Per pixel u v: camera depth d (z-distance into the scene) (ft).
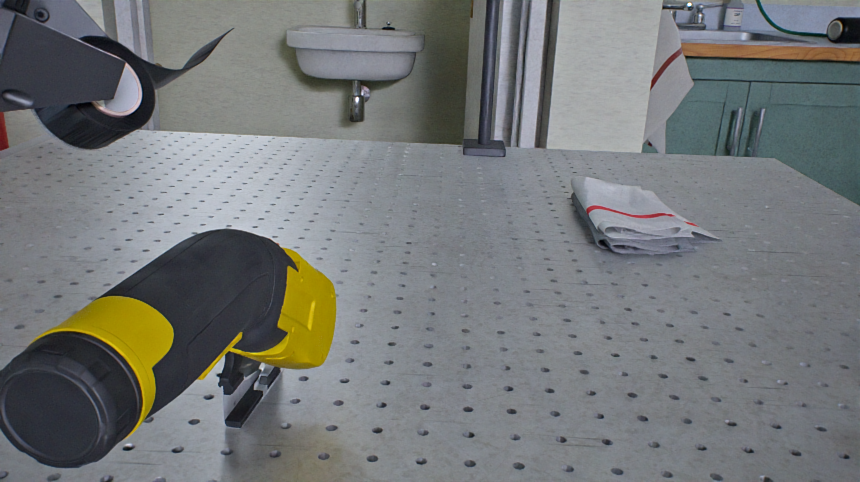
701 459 1.296
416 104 9.132
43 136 3.484
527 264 2.146
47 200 2.536
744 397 1.498
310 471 1.221
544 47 5.230
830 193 3.034
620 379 1.544
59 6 1.128
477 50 6.806
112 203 2.534
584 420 1.394
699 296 1.975
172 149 3.309
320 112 9.163
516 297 1.920
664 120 5.759
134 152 3.233
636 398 1.476
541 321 1.791
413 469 1.236
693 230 2.385
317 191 2.773
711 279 2.093
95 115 1.032
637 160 3.472
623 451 1.308
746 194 2.971
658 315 1.851
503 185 2.959
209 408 1.383
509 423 1.374
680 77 5.649
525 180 3.047
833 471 1.282
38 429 0.715
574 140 5.135
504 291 1.954
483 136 3.467
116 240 2.199
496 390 1.482
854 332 1.806
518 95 5.108
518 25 5.192
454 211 2.605
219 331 0.915
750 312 1.891
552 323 1.783
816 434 1.385
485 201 2.751
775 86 6.907
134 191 2.677
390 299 1.877
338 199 2.686
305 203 2.624
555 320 1.799
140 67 1.108
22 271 1.955
